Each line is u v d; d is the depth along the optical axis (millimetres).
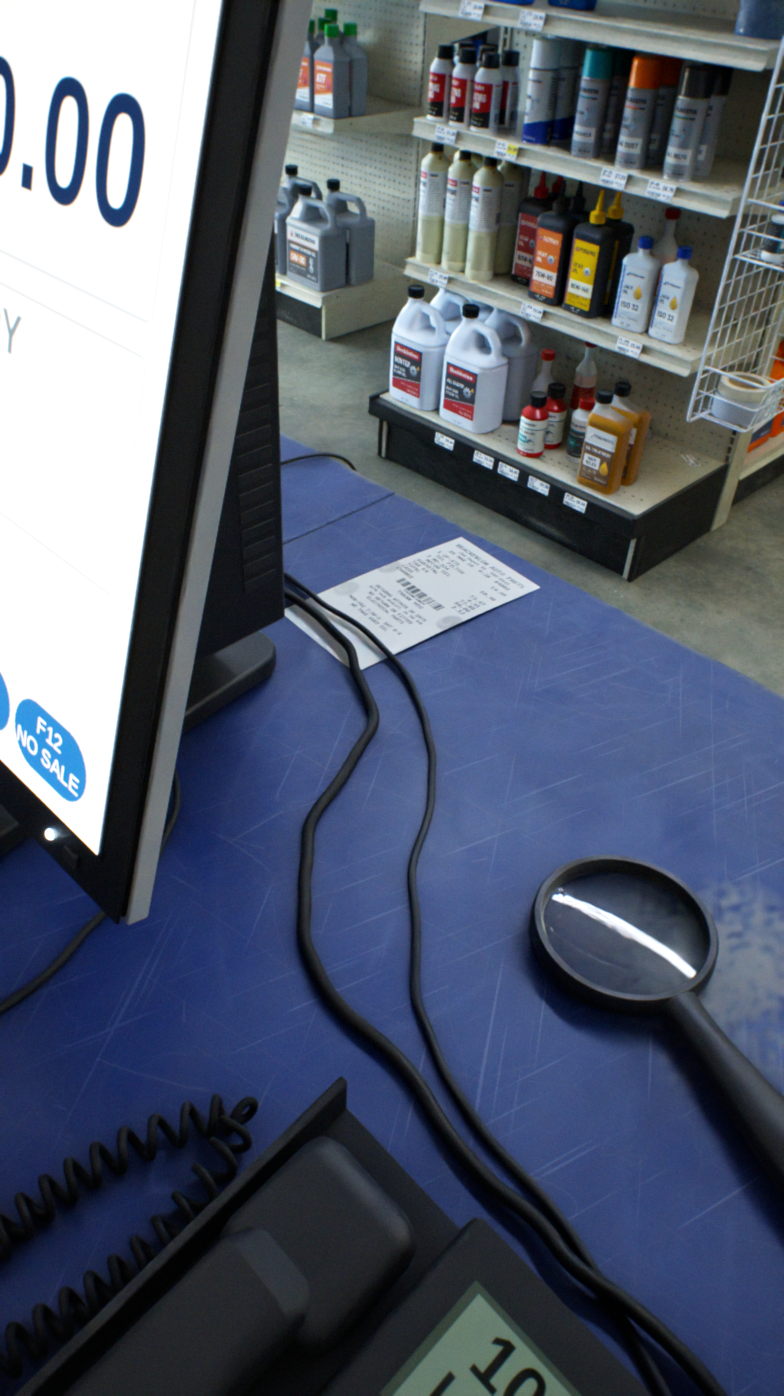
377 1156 328
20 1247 353
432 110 2439
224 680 570
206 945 452
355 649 612
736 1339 342
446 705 587
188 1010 427
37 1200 365
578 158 2218
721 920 477
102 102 269
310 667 608
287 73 238
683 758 562
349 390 3364
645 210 2496
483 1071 412
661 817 527
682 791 542
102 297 286
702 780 550
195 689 563
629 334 2332
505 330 2677
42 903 466
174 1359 264
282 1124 391
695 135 2045
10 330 321
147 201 266
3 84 297
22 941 449
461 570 697
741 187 2089
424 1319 281
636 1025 432
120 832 340
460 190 2489
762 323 2410
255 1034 420
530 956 456
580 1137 393
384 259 3896
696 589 2542
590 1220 369
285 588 658
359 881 485
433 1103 394
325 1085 404
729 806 535
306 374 3448
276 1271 280
